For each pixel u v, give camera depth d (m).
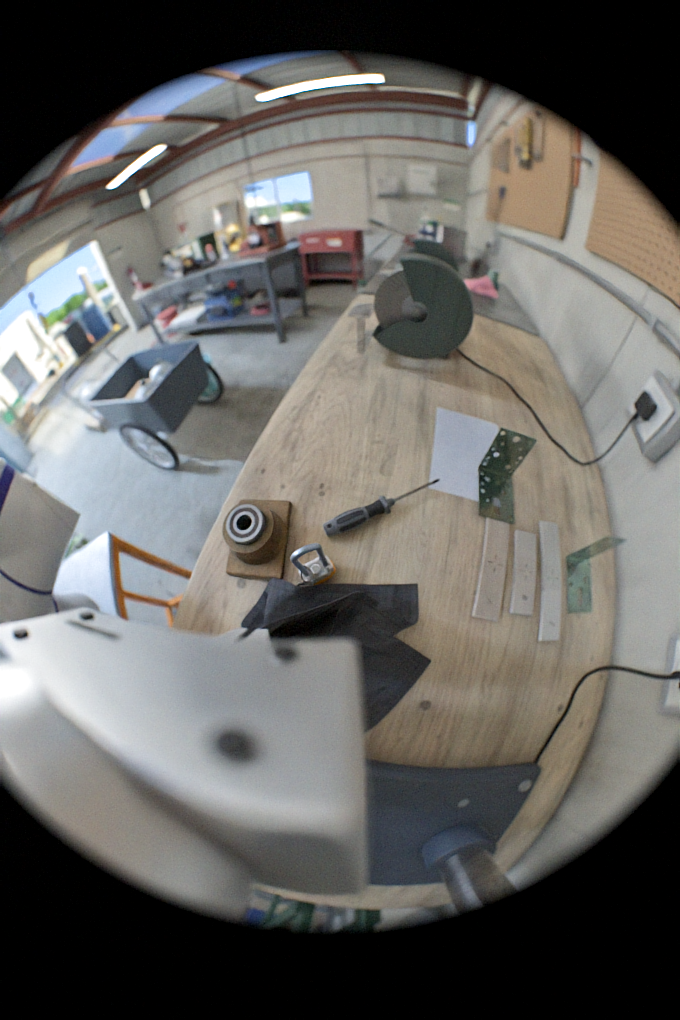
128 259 2.346
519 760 0.146
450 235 1.021
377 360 0.512
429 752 0.185
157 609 1.125
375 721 0.216
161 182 1.434
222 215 2.102
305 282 2.970
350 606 0.269
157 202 1.804
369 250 2.310
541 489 0.336
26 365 3.434
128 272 2.466
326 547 0.327
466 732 0.191
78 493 1.595
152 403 1.067
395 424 0.416
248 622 0.278
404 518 0.337
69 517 0.293
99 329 3.477
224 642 0.051
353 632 0.262
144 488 1.525
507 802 0.094
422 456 0.382
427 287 0.295
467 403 0.434
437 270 0.264
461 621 0.265
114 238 1.789
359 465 0.382
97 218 1.206
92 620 0.050
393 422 0.418
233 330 2.540
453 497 0.345
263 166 1.489
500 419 0.411
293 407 0.455
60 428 2.259
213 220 2.374
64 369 3.861
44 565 0.234
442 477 0.362
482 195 0.901
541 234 0.400
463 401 0.437
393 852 0.080
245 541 0.276
